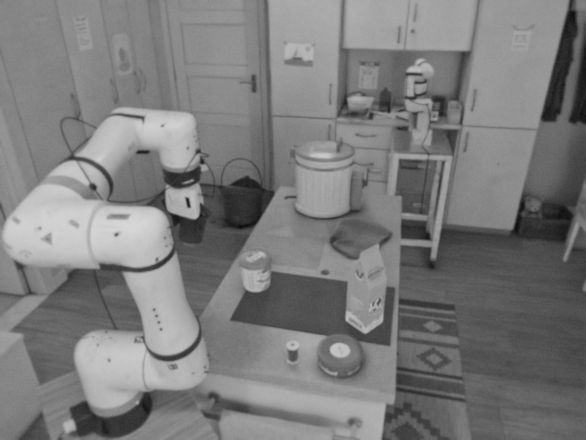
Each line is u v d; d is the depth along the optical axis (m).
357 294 1.337
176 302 0.913
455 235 3.698
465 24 3.142
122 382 1.046
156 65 4.136
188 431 1.143
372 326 1.382
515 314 2.837
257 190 3.681
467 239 3.641
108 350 1.052
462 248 3.522
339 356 1.235
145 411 1.187
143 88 3.961
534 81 3.083
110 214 0.799
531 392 2.309
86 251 0.782
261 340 1.354
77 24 3.087
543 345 2.599
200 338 1.021
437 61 3.635
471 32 3.157
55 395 1.245
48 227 0.781
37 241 0.783
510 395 2.294
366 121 3.442
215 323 1.422
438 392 2.309
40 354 2.571
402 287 3.091
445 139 3.121
